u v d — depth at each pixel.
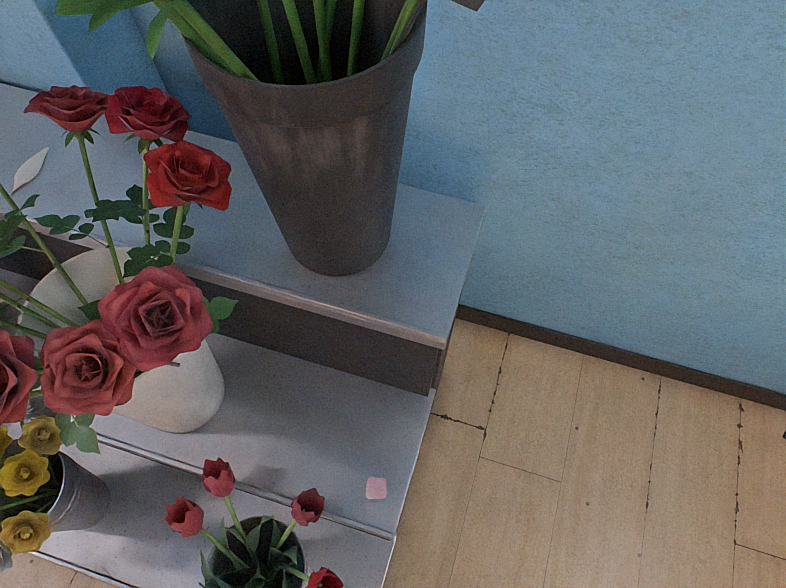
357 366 0.934
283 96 0.428
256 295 0.759
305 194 0.561
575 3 0.678
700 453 1.357
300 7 0.573
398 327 0.708
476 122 0.891
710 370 1.353
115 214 0.605
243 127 0.493
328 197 0.566
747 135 0.764
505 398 1.415
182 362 0.729
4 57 0.856
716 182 0.850
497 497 1.313
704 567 1.250
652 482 1.328
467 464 1.346
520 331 1.461
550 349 1.471
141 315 0.467
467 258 0.760
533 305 1.338
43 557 1.102
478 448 1.362
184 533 0.819
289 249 0.766
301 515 0.815
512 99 0.831
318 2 0.503
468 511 1.300
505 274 1.256
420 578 1.240
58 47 0.797
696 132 0.784
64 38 0.794
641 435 1.375
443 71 0.824
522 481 1.329
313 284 0.743
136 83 0.964
